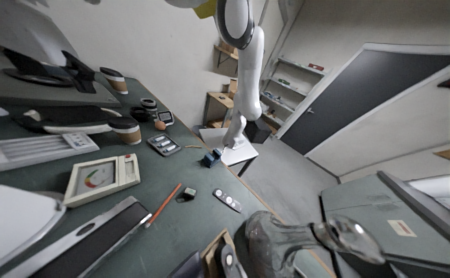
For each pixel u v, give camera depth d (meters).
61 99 0.430
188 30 0.864
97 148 0.355
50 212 0.240
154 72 0.851
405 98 1.688
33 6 0.541
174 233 0.275
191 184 0.374
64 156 0.323
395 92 1.712
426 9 1.496
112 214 0.235
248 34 0.311
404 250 0.890
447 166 1.533
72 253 0.202
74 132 0.369
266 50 1.856
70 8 0.571
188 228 0.290
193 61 1.018
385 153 1.950
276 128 2.749
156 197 0.314
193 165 0.433
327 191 1.632
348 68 1.832
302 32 1.977
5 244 0.209
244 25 0.287
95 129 0.389
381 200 1.123
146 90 0.733
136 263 0.235
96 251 0.205
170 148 0.435
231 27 0.284
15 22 0.292
